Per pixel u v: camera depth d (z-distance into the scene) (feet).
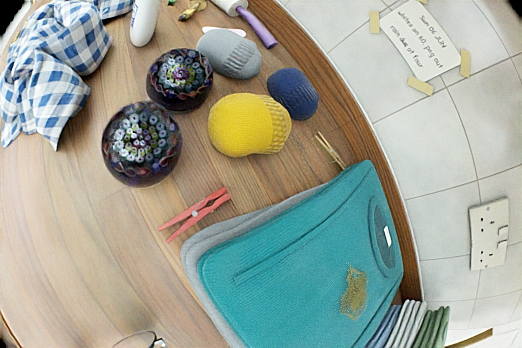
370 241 0.713
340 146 1.050
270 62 0.925
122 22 0.493
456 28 0.312
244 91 0.771
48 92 0.211
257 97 0.579
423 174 0.816
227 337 0.437
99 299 0.326
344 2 0.646
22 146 0.229
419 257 0.982
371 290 0.653
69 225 0.330
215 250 0.424
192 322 0.454
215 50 0.591
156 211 0.492
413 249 0.974
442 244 0.822
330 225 0.594
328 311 0.507
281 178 0.759
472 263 0.626
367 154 1.009
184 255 0.476
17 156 0.212
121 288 0.377
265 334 0.395
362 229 0.696
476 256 0.600
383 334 0.718
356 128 0.990
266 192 0.706
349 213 0.666
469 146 0.550
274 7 0.907
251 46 0.627
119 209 0.432
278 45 1.027
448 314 0.528
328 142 0.993
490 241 0.510
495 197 0.476
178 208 0.529
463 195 0.650
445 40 0.399
